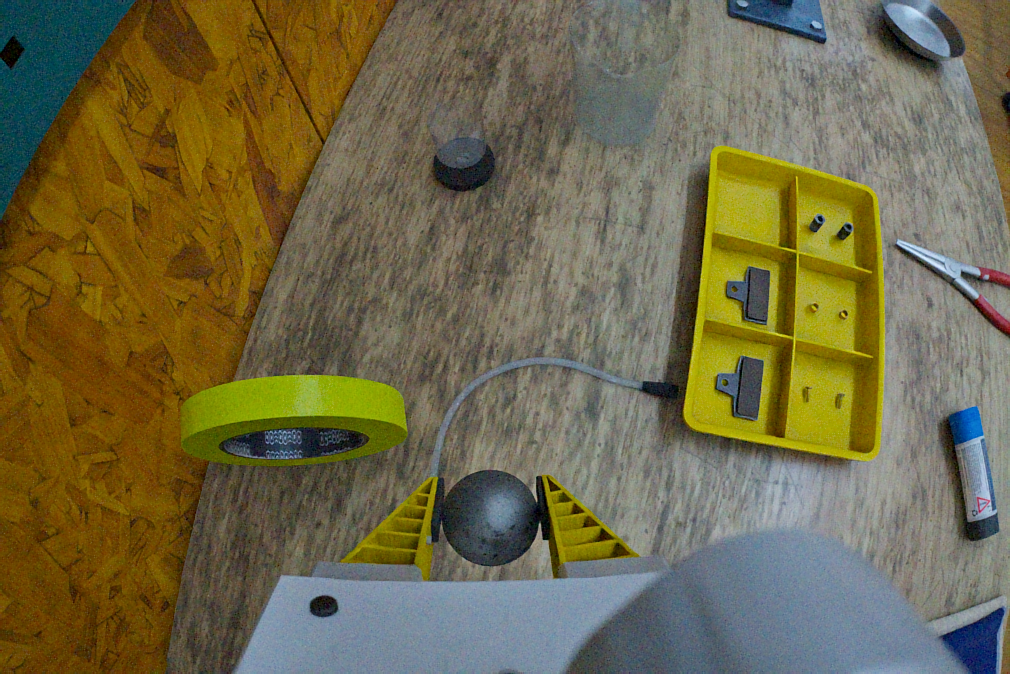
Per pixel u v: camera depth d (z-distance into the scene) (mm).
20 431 207
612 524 349
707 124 434
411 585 124
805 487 345
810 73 449
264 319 407
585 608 115
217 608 345
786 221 401
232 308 382
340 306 405
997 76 1548
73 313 235
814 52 457
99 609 268
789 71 450
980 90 1523
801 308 380
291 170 417
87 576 258
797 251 374
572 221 413
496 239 412
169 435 331
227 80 310
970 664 280
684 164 423
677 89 446
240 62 316
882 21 473
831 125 429
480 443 370
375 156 443
